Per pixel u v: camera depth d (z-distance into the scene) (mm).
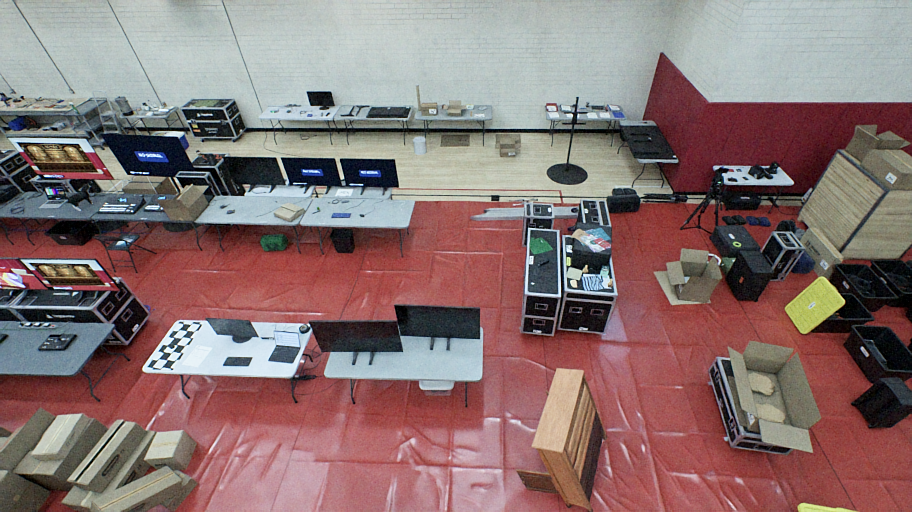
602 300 5447
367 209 7208
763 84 7083
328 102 10248
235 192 8192
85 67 10302
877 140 6400
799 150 7773
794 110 7287
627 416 5141
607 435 4974
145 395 5492
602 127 10624
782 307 6358
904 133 7454
